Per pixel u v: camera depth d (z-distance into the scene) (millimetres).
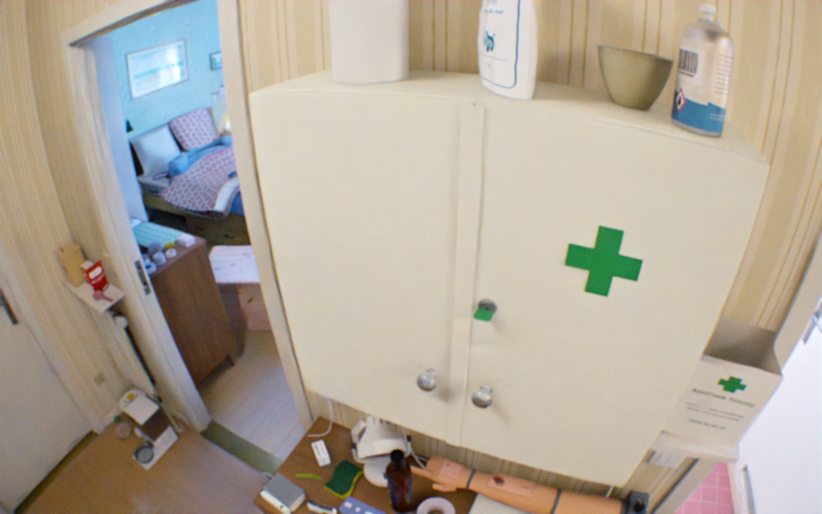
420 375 666
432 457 1103
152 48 3896
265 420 2240
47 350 1632
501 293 560
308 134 559
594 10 512
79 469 1738
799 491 1081
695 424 603
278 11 705
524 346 587
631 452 605
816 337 1272
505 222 508
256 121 584
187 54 4388
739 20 418
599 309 510
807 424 1189
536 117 431
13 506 1336
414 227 564
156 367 1913
